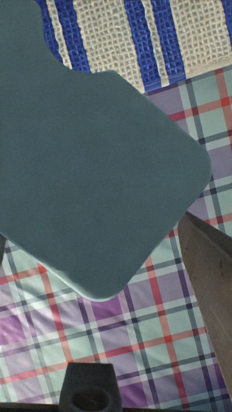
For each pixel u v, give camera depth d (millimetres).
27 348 362
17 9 96
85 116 100
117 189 104
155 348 355
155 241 106
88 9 309
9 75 98
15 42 97
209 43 309
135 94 100
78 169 103
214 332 99
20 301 355
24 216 104
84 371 57
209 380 357
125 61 314
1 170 102
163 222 105
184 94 319
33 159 102
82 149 102
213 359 354
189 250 111
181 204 105
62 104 100
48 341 360
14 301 355
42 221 105
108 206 104
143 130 101
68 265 107
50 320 356
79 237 106
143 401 364
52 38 314
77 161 102
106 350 358
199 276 105
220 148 324
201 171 103
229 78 315
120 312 351
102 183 103
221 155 325
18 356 364
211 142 324
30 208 104
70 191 104
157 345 354
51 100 100
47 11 311
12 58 98
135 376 360
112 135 101
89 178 103
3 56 98
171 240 338
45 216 104
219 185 329
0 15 96
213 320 98
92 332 356
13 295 354
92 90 99
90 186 103
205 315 104
